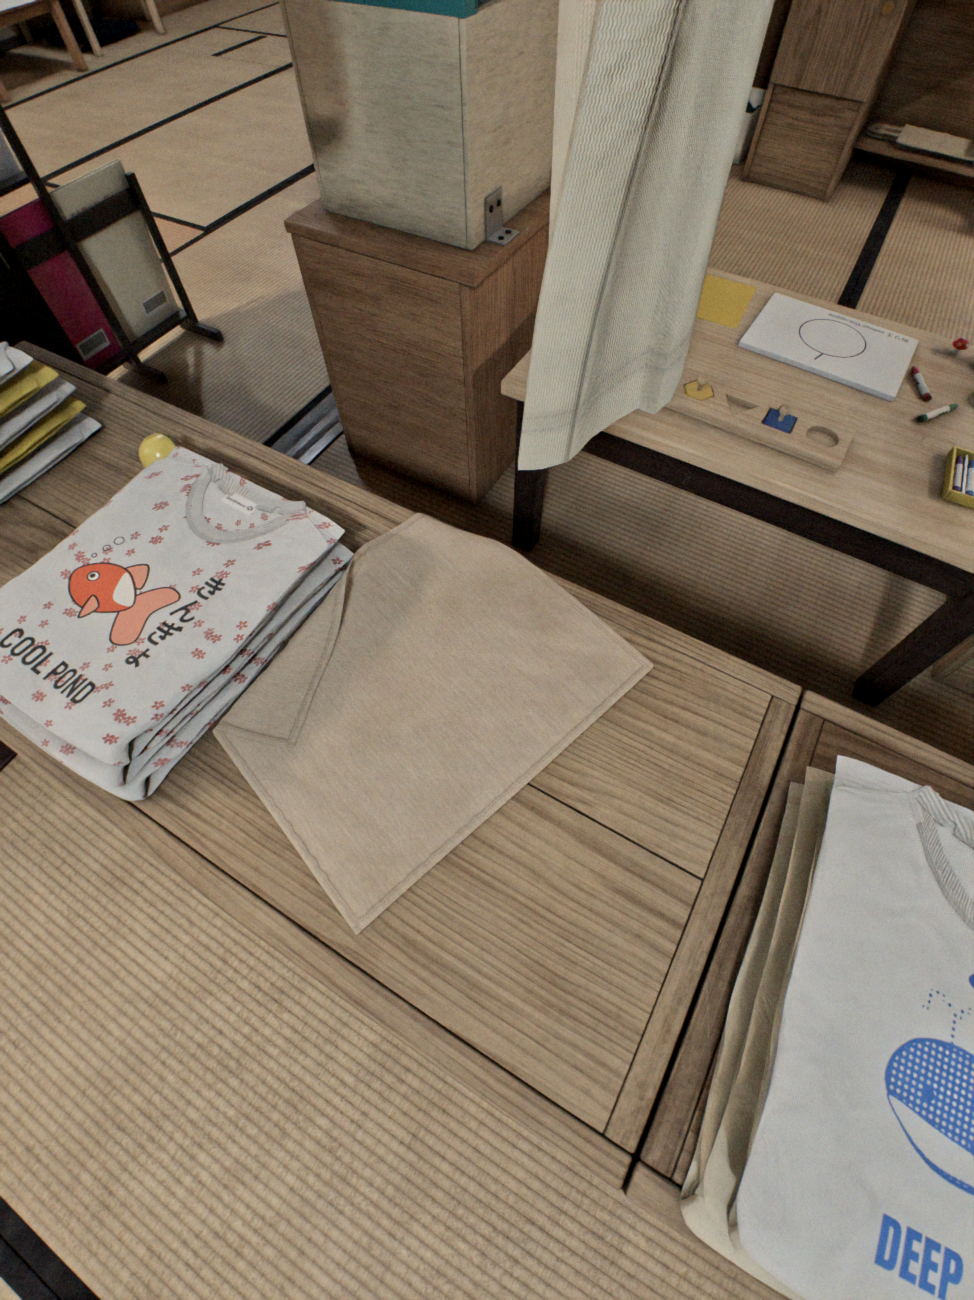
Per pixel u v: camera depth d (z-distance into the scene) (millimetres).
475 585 571
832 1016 318
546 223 1002
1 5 372
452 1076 374
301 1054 787
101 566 514
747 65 114
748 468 793
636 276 148
